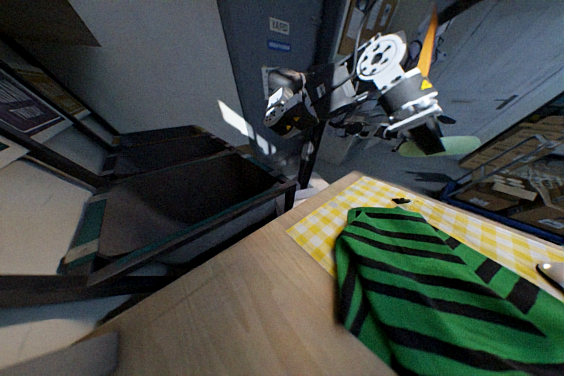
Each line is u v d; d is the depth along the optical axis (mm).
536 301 168
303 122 289
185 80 778
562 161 2131
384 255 219
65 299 166
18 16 308
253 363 136
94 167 423
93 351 128
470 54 1595
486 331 152
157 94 748
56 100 441
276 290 185
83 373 115
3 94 282
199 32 692
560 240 908
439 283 186
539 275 199
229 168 551
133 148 563
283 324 159
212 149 758
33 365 99
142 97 722
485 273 200
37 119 316
